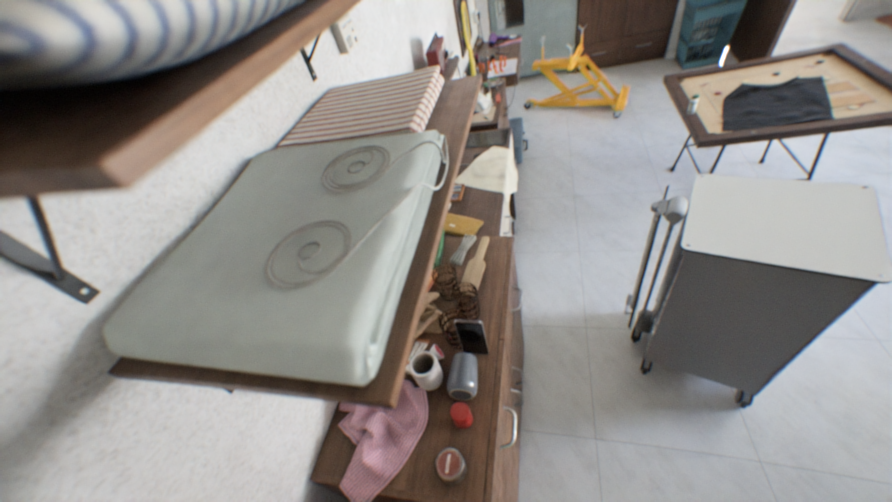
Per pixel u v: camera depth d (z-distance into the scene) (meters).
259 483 0.770
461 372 0.949
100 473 0.507
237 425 0.717
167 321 0.461
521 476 1.605
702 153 2.795
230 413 0.702
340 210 0.554
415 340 1.148
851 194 1.181
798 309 1.162
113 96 0.290
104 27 0.202
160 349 0.459
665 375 1.756
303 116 0.924
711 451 1.517
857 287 1.033
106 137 0.214
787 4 2.904
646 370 1.745
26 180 0.209
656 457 1.542
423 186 0.582
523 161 3.272
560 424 1.714
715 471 1.471
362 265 0.455
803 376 1.633
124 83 0.319
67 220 0.473
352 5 0.431
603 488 1.510
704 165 2.699
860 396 1.548
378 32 1.347
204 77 0.270
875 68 1.935
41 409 0.452
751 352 1.382
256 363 0.415
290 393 0.424
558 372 1.887
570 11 3.833
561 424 1.713
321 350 0.390
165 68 0.329
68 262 0.473
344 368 0.383
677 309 1.408
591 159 3.065
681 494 1.444
